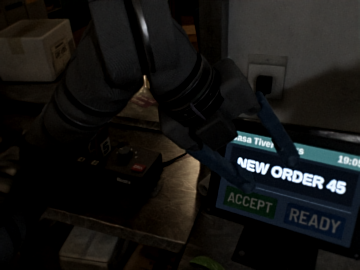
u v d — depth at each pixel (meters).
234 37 0.792
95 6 0.257
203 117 0.330
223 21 0.729
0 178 0.394
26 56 1.172
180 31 0.297
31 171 0.429
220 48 0.748
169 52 0.273
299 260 0.601
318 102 0.809
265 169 0.540
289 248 0.623
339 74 0.758
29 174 0.423
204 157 0.404
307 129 0.841
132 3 0.261
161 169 0.828
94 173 0.791
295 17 0.725
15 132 1.011
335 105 0.799
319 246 0.515
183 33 0.300
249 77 0.818
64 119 0.398
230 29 0.785
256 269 0.596
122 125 1.018
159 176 0.816
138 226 0.689
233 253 0.620
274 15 0.737
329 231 0.506
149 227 0.686
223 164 0.422
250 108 0.359
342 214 0.499
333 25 0.709
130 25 0.262
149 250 1.049
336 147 0.497
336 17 0.699
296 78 0.795
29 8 4.042
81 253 1.013
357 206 0.491
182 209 0.723
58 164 0.505
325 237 0.511
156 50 0.269
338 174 0.498
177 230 0.676
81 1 5.020
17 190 0.390
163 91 0.309
